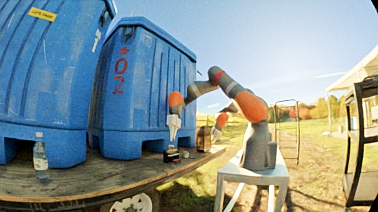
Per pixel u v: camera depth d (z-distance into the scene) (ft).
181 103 3.393
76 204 0.851
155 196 2.369
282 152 8.357
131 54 2.971
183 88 4.530
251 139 2.123
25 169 0.817
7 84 0.705
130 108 2.792
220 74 2.853
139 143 2.905
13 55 0.740
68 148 1.537
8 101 0.740
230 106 4.172
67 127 1.559
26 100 1.004
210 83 3.303
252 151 2.037
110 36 3.505
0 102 0.598
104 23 2.508
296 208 1.859
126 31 3.192
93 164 2.021
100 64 3.546
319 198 1.678
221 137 26.096
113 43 3.036
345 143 4.584
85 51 1.902
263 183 1.530
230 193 3.888
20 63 0.876
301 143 9.778
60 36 1.418
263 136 2.036
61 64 1.498
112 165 2.184
